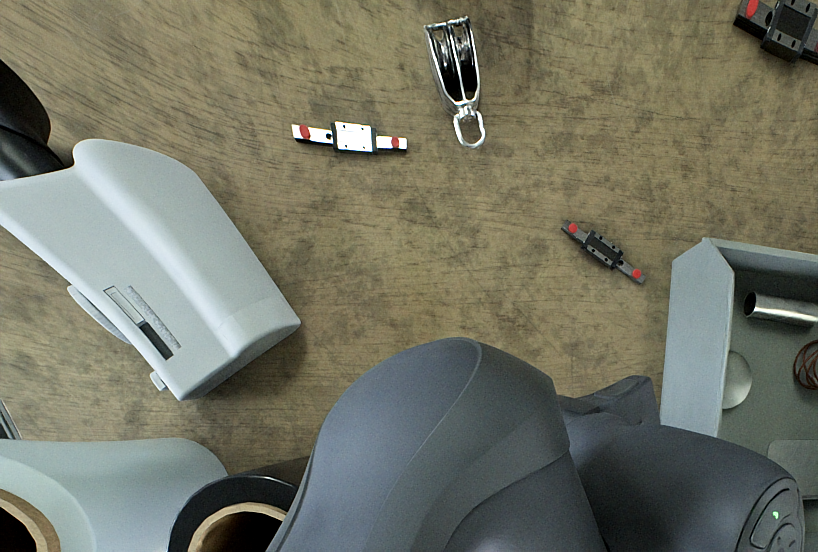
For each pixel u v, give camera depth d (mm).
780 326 580
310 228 480
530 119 490
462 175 492
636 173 519
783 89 526
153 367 438
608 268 538
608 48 489
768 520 204
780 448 613
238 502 304
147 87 444
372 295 505
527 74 481
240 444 515
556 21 478
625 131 507
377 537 134
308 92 456
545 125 494
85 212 400
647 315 557
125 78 443
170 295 421
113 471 334
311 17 450
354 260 494
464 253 511
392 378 172
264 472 316
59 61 439
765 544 206
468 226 505
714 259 461
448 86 472
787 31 508
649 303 554
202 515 302
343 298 501
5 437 870
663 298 555
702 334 488
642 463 238
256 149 458
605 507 246
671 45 499
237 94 450
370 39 457
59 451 313
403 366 175
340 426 170
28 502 284
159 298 420
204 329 434
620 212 526
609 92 497
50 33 438
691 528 211
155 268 414
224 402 503
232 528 355
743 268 548
